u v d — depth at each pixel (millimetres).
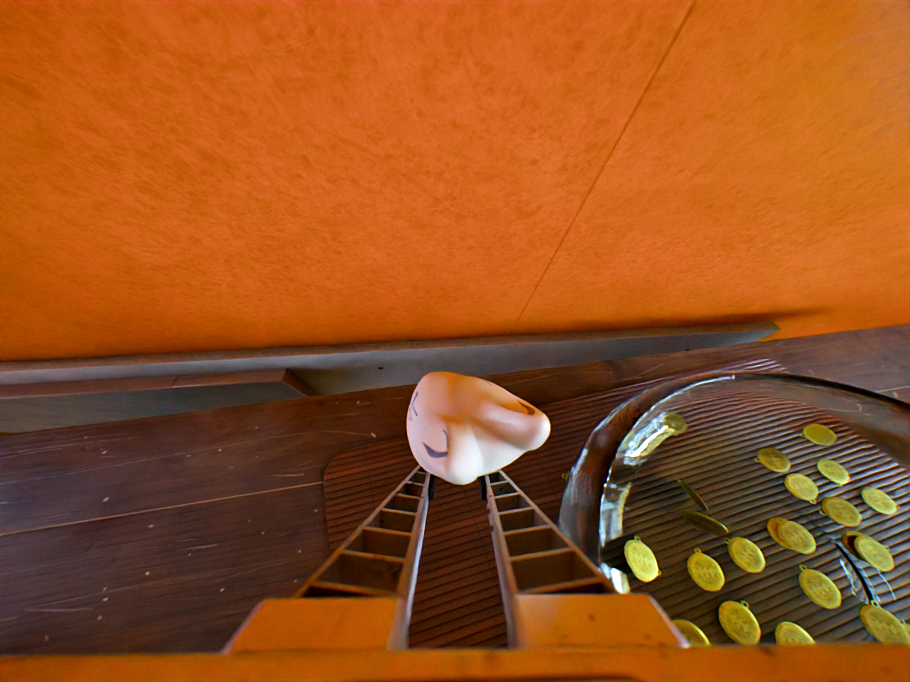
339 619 50
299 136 132
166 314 265
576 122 137
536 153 150
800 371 307
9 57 100
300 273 226
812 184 186
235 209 166
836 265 288
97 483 213
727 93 131
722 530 188
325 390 472
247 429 241
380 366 405
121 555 190
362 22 100
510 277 257
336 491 216
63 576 183
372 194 164
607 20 105
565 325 373
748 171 172
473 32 105
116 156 133
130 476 217
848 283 329
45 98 112
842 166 175
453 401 96
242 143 133
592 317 356
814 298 361
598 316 355
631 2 101
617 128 141
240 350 354
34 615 172
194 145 132
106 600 177
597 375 290
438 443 84
